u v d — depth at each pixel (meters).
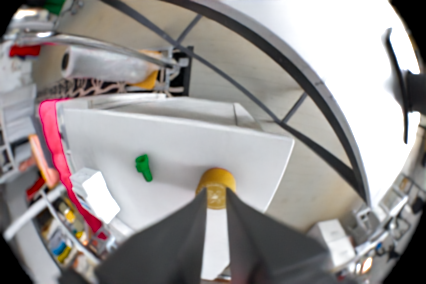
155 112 0.246
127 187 0.161
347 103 0.063
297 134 0.485
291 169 0.910
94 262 0.204
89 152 0.162
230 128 0.110
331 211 0.957
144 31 0.779
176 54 0.808
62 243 1.132
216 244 0.169
